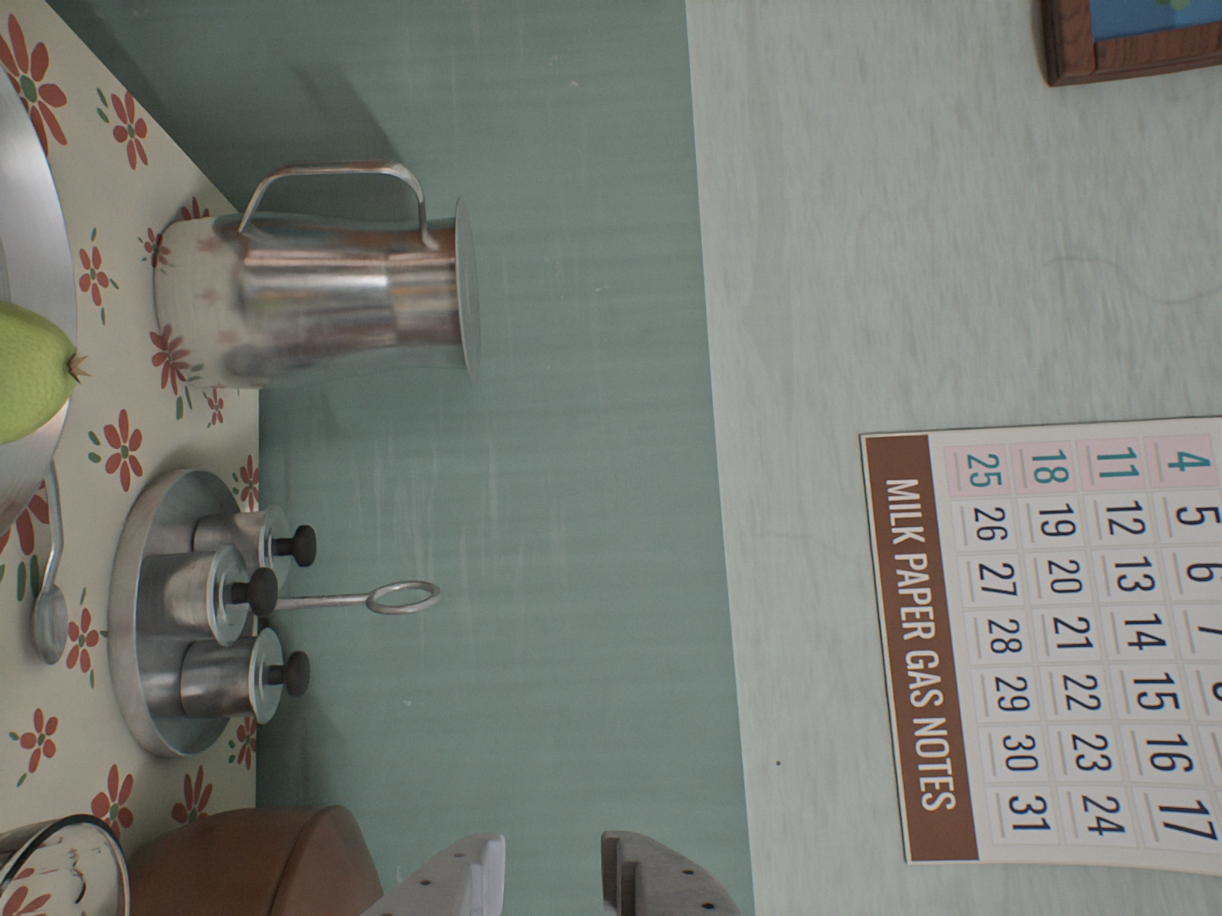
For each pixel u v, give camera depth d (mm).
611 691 704
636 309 751
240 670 551
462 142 779
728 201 762
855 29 782
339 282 550
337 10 801
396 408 745
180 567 501
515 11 795
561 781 695
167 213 578
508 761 699
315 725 708
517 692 707
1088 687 690
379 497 734
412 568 724
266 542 580
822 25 783
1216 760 680
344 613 721
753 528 720
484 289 758
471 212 769
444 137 780
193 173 624
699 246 757
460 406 743
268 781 703
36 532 418
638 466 730
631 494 727
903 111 769
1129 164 754
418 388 747
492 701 706
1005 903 672
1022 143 761
